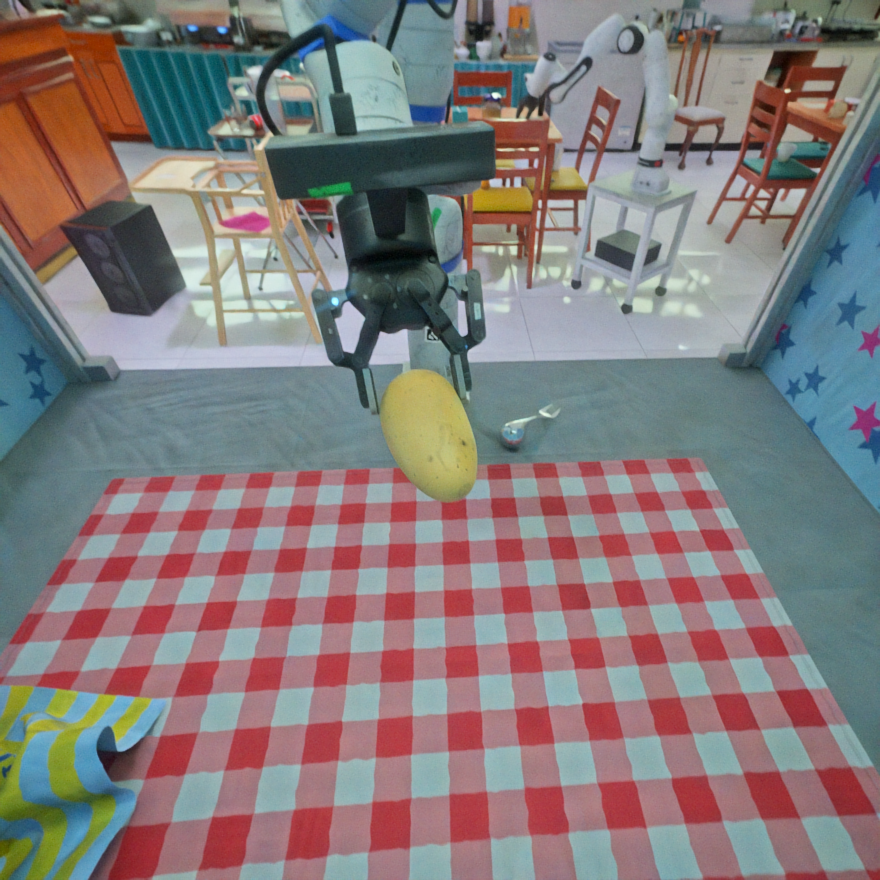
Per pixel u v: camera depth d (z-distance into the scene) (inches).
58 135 122.28
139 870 17.73
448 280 15.88
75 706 21.20
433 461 13.69
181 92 181.15
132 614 24.28
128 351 98.62
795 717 21.78
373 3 14.42
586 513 29.45
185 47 175.90
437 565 26.69
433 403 14.59
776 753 20.78
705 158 205.44
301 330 105.76
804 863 18.36
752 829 18.97
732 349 39.84
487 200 114.06
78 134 128.86
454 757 20.31
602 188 103.07
